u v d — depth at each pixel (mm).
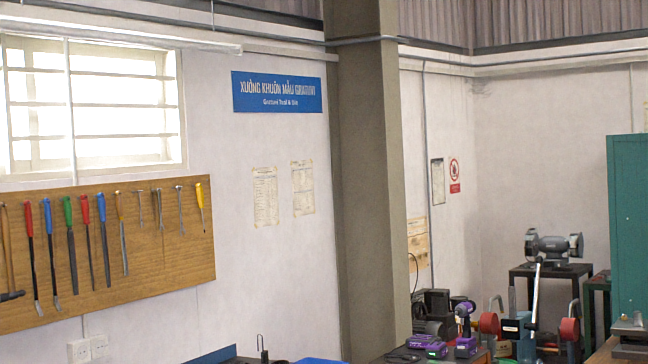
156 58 3563
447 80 6038
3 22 2395
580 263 6012
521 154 6279
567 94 6062
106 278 3068
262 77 4072
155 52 3507
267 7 4371
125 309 3265
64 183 3021
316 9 4819
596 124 5965
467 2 6580
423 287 5611
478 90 6430
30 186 2893
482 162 6451
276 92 4171
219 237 3771
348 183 4676
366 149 4598
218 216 3768
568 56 5983
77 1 3092
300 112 4355
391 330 4589
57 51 3110
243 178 3934
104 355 3119
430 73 5786
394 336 4475
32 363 2884
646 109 5773
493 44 6490
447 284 5956
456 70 6109
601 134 5950
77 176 3049
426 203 5681
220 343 3760
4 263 2747
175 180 3467
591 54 5896
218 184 3773
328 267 4571
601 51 5859
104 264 3066
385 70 4431
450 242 6019
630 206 3392
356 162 4638
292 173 4287
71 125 3032
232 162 3865
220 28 3719
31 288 2837
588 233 6047
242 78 3934
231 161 3858
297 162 4329
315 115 4492
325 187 4563
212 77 3754
